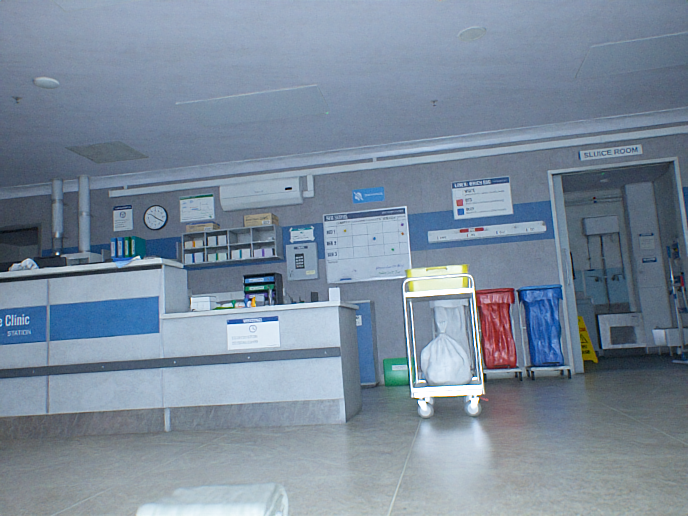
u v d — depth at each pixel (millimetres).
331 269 6819
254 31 4176
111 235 7354
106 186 7431
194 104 5333
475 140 6704
